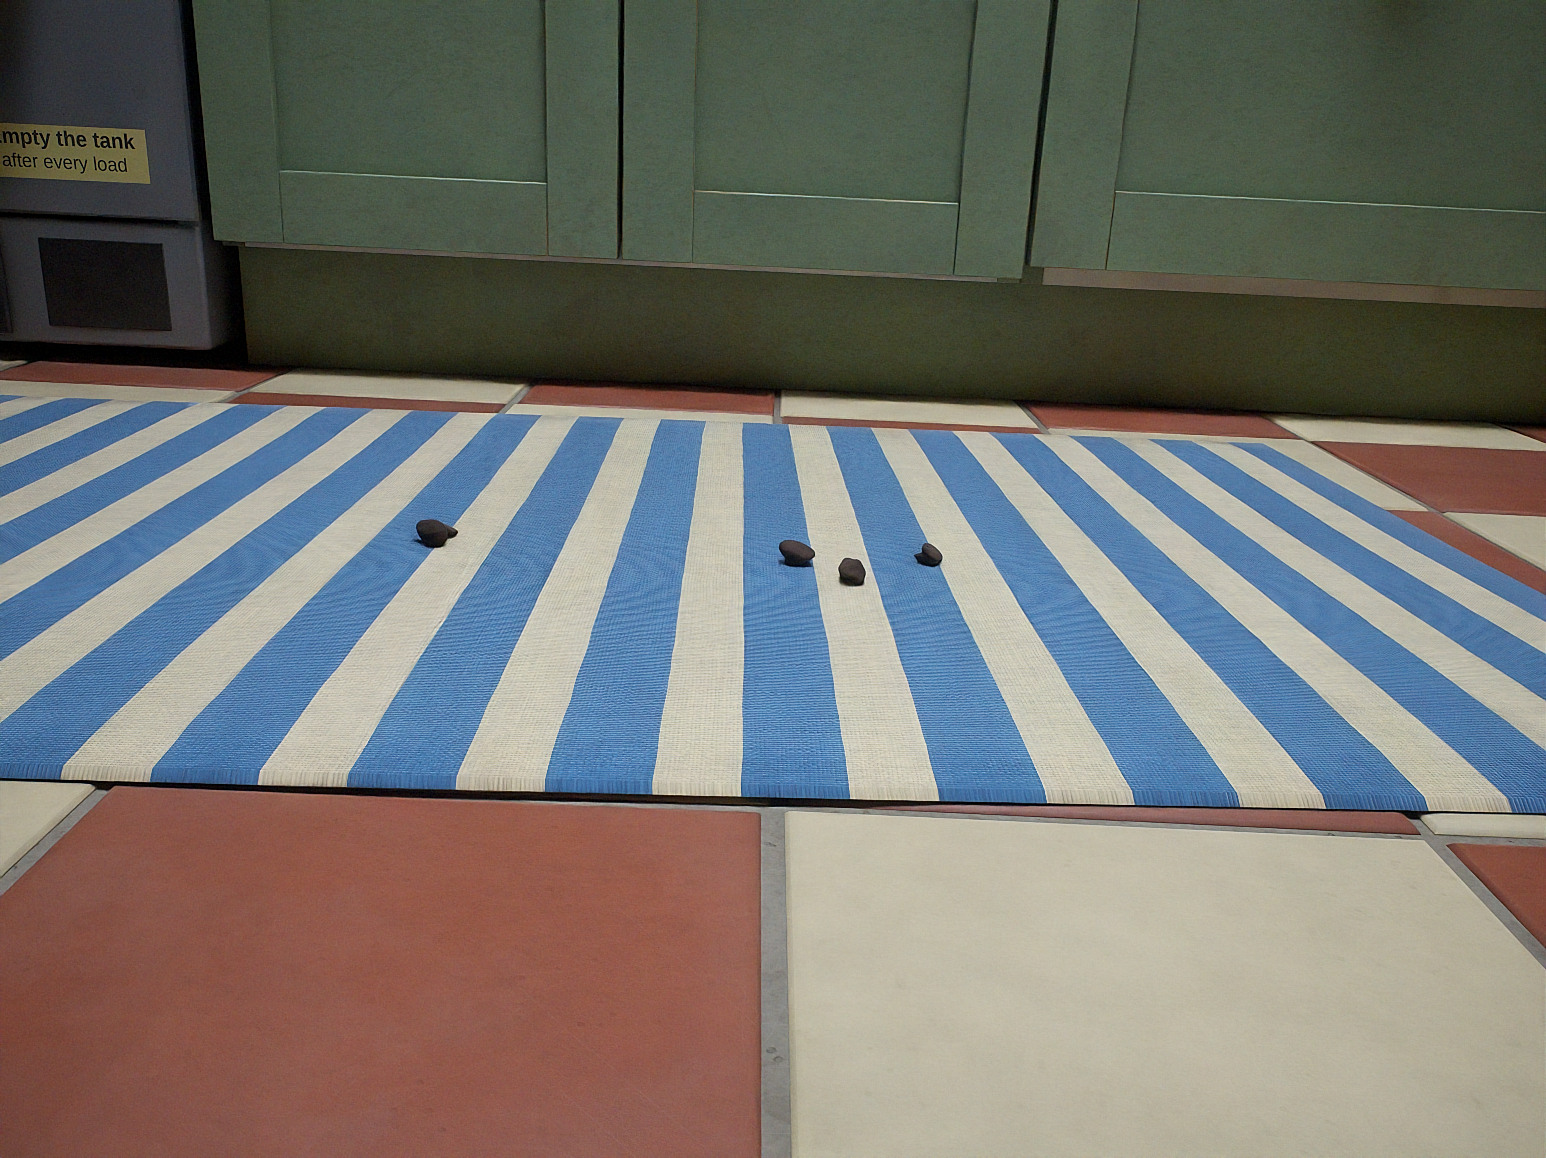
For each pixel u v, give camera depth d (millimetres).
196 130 996
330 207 986
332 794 393
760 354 1072
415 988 302
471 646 490
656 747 417
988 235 992
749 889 349
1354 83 963
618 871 355
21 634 481
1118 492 772
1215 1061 290
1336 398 1083
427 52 958
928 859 368
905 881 356
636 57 951
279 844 359
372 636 495
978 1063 286
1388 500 808
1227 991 315
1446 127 973
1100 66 952
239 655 471
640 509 686
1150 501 755
